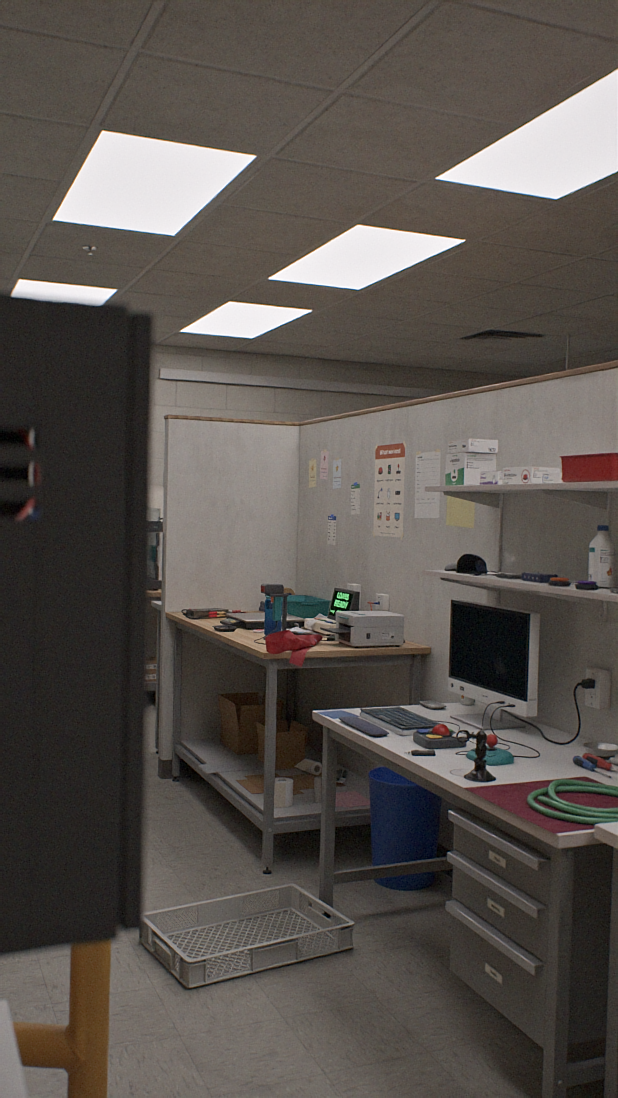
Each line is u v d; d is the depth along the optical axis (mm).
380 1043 2773
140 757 720
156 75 2888
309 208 4123
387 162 3560
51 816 696
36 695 689
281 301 5979
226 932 3465
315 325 6725
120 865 727
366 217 4253
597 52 2680
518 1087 2576
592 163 3548
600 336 6877
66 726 697
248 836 4500
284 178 3759
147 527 713
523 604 3610
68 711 697
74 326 686
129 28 2609
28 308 674
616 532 3146
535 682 3266
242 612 5260
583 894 2401
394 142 3366
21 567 680
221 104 3084
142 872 724
